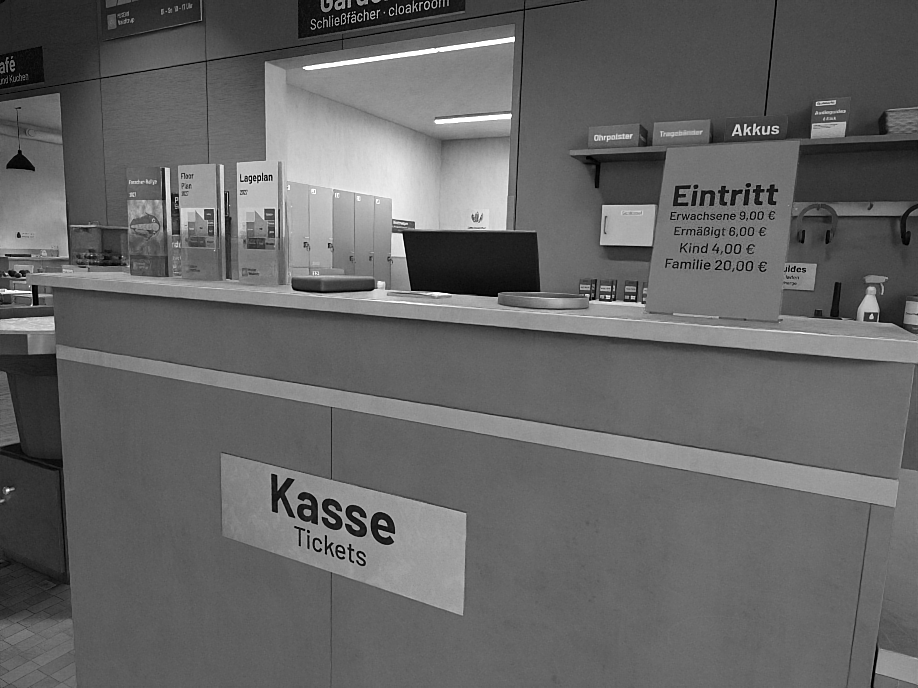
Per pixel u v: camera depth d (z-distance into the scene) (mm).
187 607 1205
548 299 786
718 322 688
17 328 2319
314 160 7333
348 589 1007
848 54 2603
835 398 657
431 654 943
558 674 846
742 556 718
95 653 1374
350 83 6744
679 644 764
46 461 2094
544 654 853
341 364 961
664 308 747
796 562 693
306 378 998
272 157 4208
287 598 1074
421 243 1102
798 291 2786
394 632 972
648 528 766
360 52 3819
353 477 976
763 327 649
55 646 1779
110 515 1290
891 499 644
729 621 733
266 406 1046
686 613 756
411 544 932
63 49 5013
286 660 1093
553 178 3251
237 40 4150
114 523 1287
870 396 642
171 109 4514
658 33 2936
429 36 3497
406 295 919
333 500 994
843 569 672
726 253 721
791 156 700
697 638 753
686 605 755
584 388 784
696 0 2846
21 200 9777
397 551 946
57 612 1942
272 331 1021
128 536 1269
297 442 1023
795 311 2800
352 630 1012
